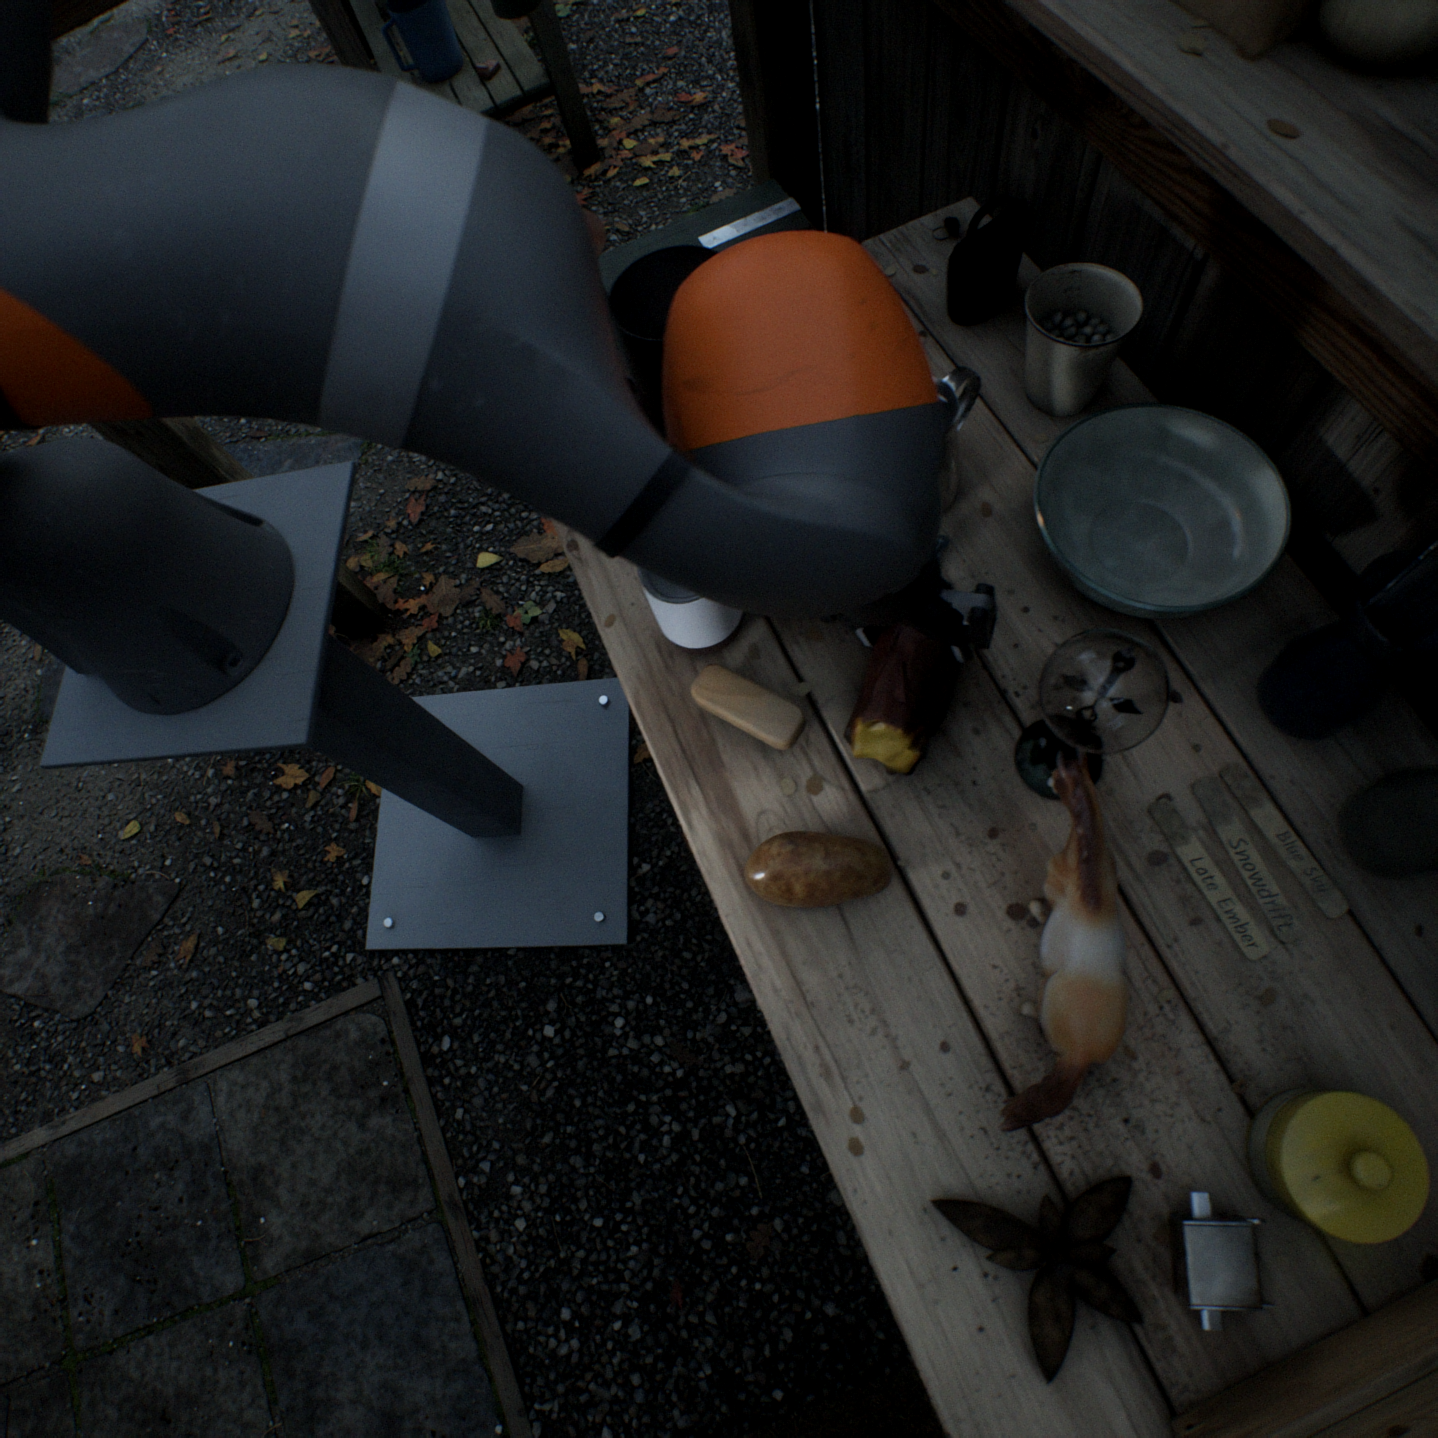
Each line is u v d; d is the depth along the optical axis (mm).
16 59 257
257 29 3006
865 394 344
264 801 1768
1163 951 584
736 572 361
